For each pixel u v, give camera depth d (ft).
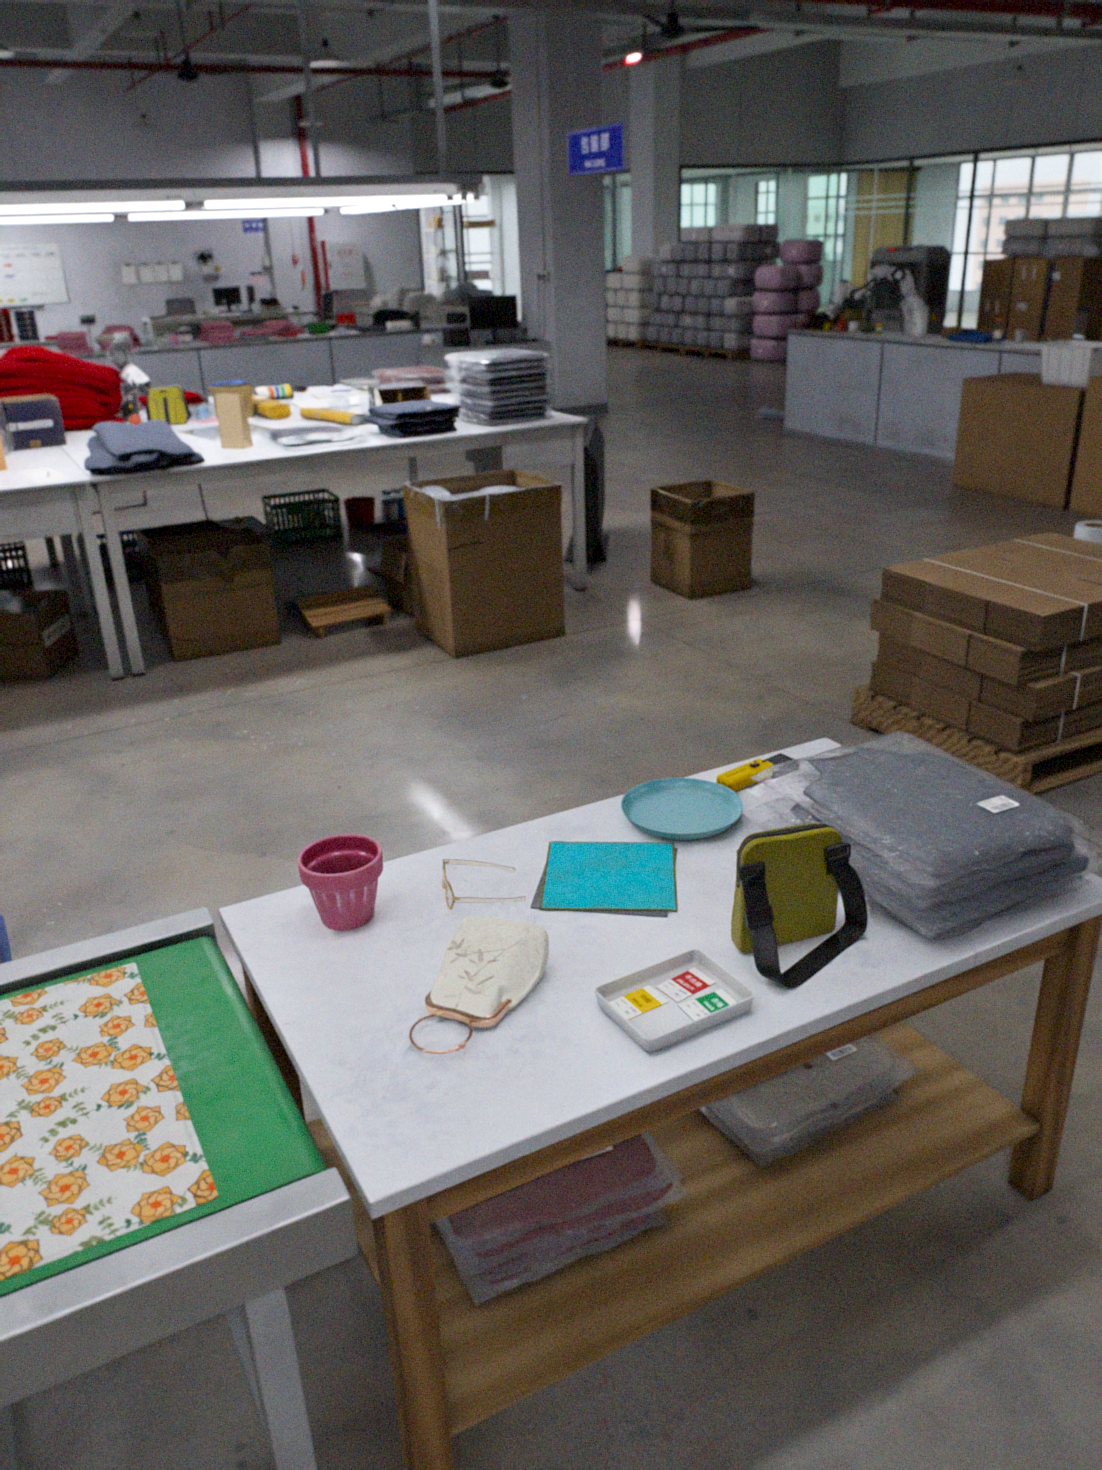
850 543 22.546
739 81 62.004
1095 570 13.146
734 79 61.828
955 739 13.009
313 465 17.203
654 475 29.410
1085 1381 6.245
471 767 13.715
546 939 5.979
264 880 11.463
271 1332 4.649
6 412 17.918
